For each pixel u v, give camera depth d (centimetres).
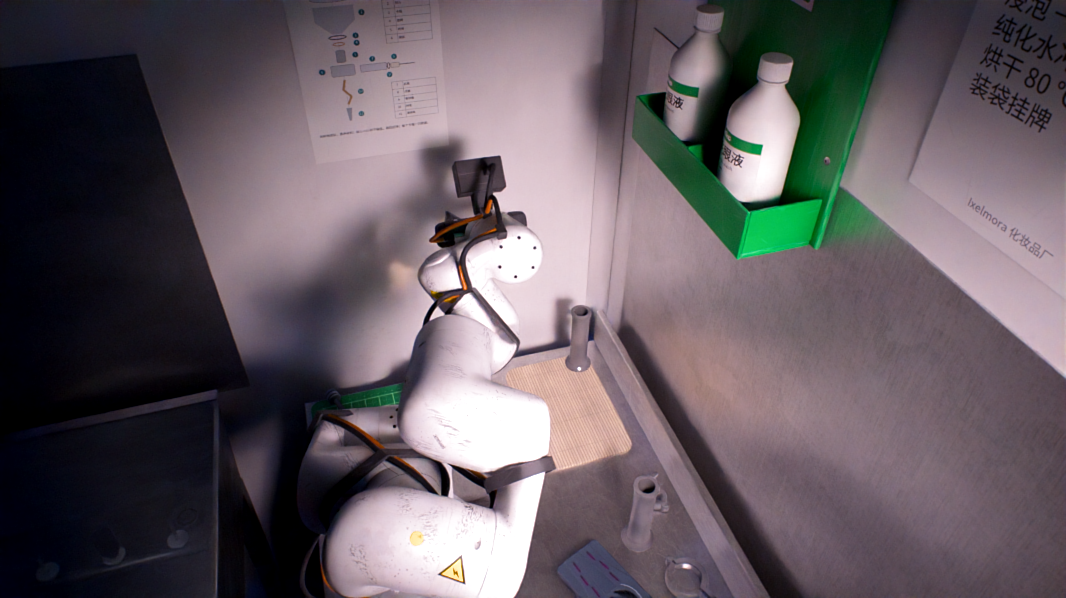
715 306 105.2
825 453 85.9
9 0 89.7
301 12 100.7
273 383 139.9
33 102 97.2
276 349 135.2
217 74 102.5
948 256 63.3
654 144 92.0
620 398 138.4
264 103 107.0
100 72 97.5
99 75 97.7
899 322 70.2
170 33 97.5
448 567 61.9
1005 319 59.0
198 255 118.3
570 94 121.6
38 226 107.4
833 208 76.4
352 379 145.6
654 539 116.0
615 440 130.2
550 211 135.3
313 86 107.4
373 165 118.5
